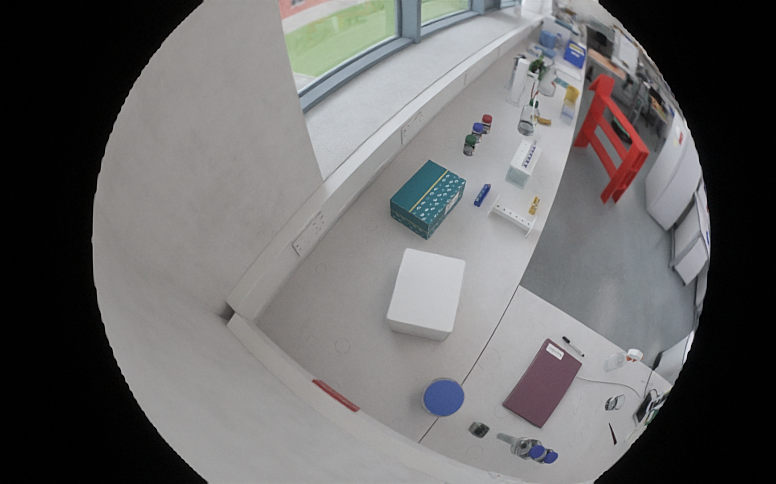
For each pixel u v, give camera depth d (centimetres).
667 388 68.7
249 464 19.4
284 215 91.5
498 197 122.7
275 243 90.7
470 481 55.5
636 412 71.3
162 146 39.0
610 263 209.3
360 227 123.2
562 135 152.8
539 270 209.0
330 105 122.3
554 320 103.0
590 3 331.0
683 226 186.9
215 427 21.9
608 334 180.2
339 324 104.7
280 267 93.1
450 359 98.3
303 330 103.3
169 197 47.3
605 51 489.1
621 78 254.9
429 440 83.9
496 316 105.2
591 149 275.0
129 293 26.7
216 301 77.6
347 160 106.1
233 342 68.3
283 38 50.8
